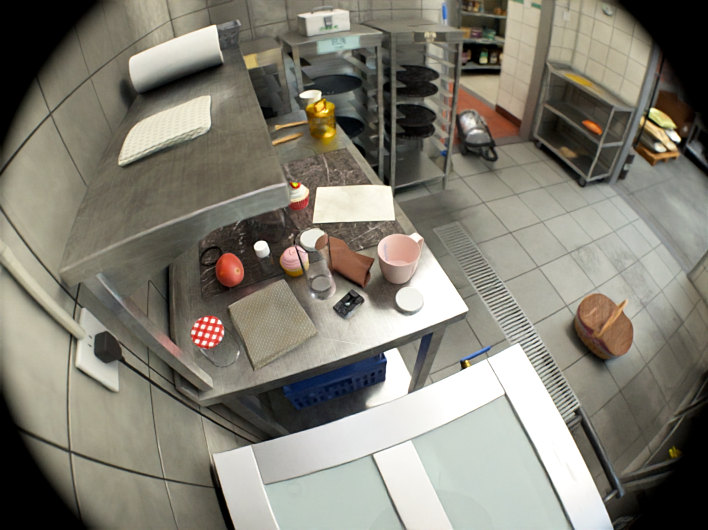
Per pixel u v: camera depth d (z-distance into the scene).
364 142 1.878
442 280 0.744
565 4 1.595
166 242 0.302
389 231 0.839
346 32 1.303
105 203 0.325
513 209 2.110
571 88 2.205
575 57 2.012
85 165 0.396
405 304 0.696
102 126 0.465
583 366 1.393
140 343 0.475
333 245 0.806
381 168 1.928
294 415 1.184
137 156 0.372
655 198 2.217
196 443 0.530
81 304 0.331
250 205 0.312
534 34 2.046
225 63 0.646
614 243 1.888
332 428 0.536
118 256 0.286
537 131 2.498
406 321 0.686
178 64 0.569
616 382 1.303
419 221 2.063
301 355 0.650
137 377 0.423
